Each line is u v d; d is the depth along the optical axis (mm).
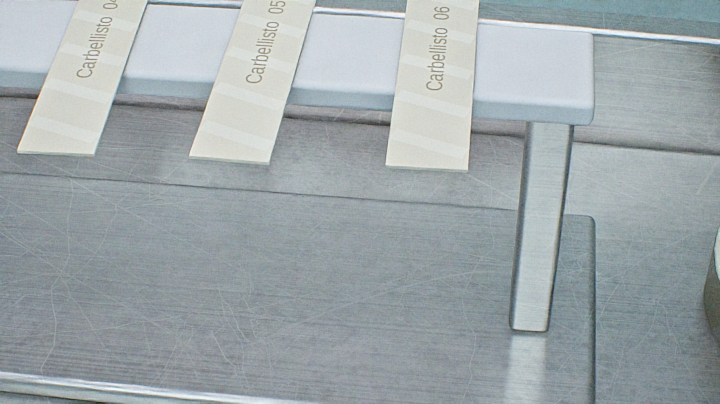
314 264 432
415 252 435
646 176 472
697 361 411
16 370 401
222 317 416
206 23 370
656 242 449
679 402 400
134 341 409
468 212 448
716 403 399
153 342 409
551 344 407
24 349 407
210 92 356
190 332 412
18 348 407
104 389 397
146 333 412
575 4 540
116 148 486
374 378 398
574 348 405
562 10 466
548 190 372
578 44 362
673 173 473
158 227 445
